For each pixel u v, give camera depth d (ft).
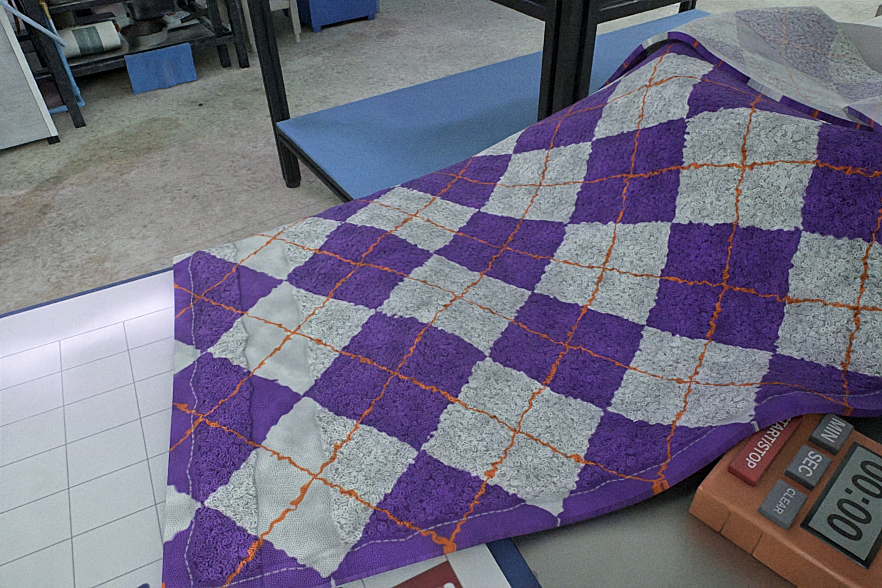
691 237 1.075
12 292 5.691
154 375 0.989
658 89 1.203
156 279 1.173
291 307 1.084
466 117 6.430
